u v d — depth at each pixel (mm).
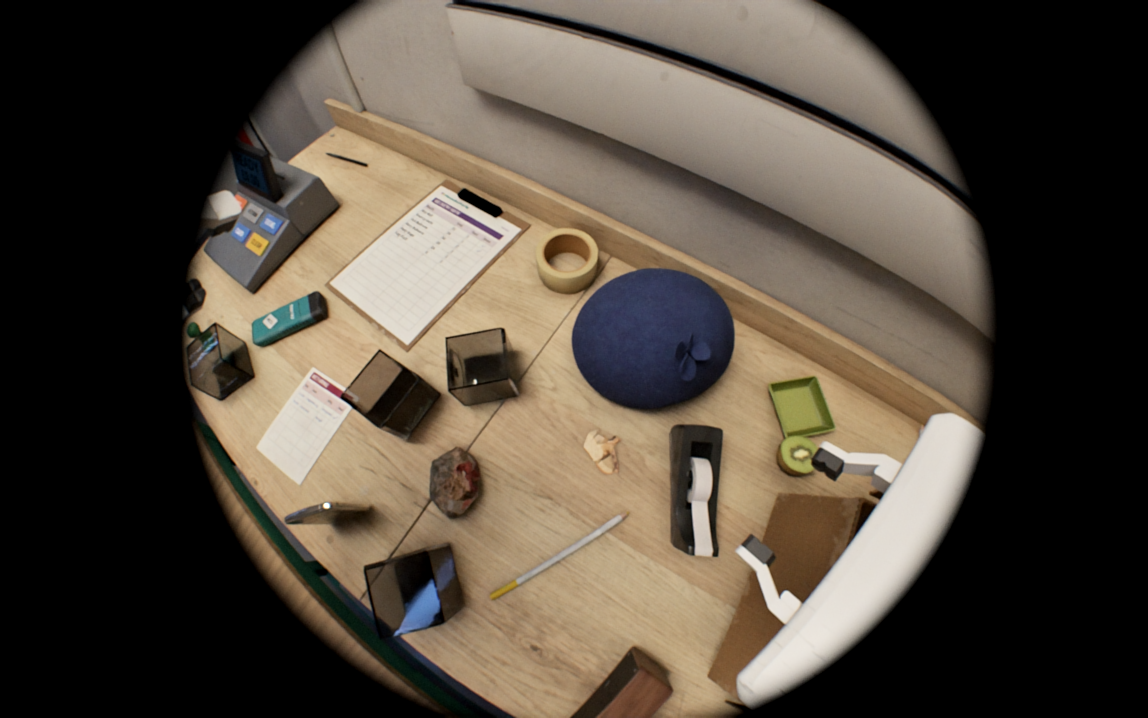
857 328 479
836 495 465
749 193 397
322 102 780
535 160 575
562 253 632
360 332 550
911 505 161
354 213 662
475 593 402
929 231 306
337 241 630
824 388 536
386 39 510
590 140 484
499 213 658
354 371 521
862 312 453
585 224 602
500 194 667
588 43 353
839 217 356
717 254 524
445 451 477
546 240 582
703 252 537
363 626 380
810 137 312
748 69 295
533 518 445
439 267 605
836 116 294
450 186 694
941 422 177
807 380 525
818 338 509
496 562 420
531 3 343
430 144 656
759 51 278
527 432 492
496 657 371
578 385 525
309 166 726
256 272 559
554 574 417
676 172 452
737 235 477
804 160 333
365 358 531
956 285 324
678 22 293
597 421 503
